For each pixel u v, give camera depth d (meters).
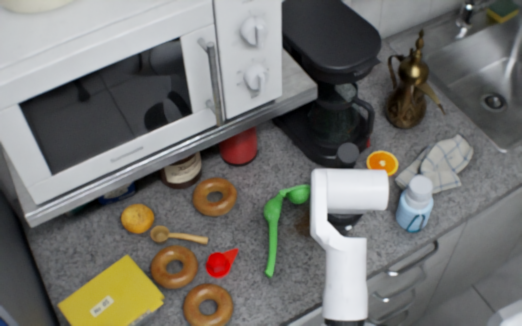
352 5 1.569
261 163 1.468
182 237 1.316
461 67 1.830
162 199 1.412
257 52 0.947
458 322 2.125
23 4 0.810
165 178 1.404
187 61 0.884
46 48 0.776
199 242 1.321
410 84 1.399
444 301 2.003
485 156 1.459
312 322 1.304
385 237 1.328
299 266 1.291
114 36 0.785
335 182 0.937
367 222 1.354
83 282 1.280
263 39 0.886
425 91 1.374
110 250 1.329
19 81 0.751
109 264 1.307
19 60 0.765
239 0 0.852
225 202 1.358
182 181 1.401
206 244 1.323
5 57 0.767
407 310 1.753
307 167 1.456
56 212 0.966
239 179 1.441
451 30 1.758
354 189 0.933
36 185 0.897
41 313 1.120
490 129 1.510
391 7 1.658
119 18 0.806
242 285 1.267
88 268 1.302
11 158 0.833
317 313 1.285
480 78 1.871
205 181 1.400
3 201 1.323
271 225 1.316
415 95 1.422
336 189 0.934
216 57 0.909
